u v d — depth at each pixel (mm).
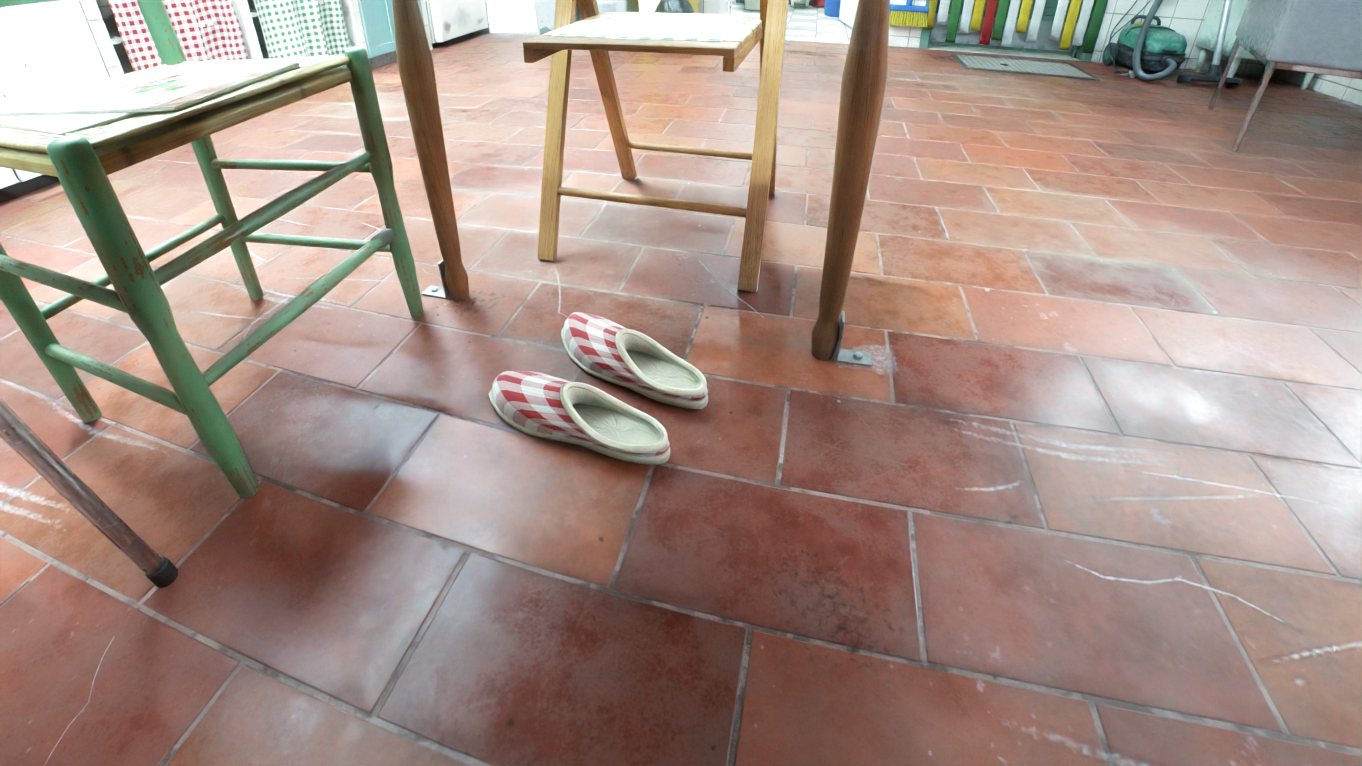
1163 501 612
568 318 890
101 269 1138
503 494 662
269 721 444
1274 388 760
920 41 3157
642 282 1068
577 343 852
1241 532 570
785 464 695
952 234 1207
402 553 591
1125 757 407
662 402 791
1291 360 811
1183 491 622
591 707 462
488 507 646
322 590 551
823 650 499
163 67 793
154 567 534
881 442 718
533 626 525
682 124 1906
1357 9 1364
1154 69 2599
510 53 3143
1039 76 2591
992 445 703
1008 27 2986
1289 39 1478
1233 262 1077
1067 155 1637
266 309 1001
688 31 912
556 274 1097
